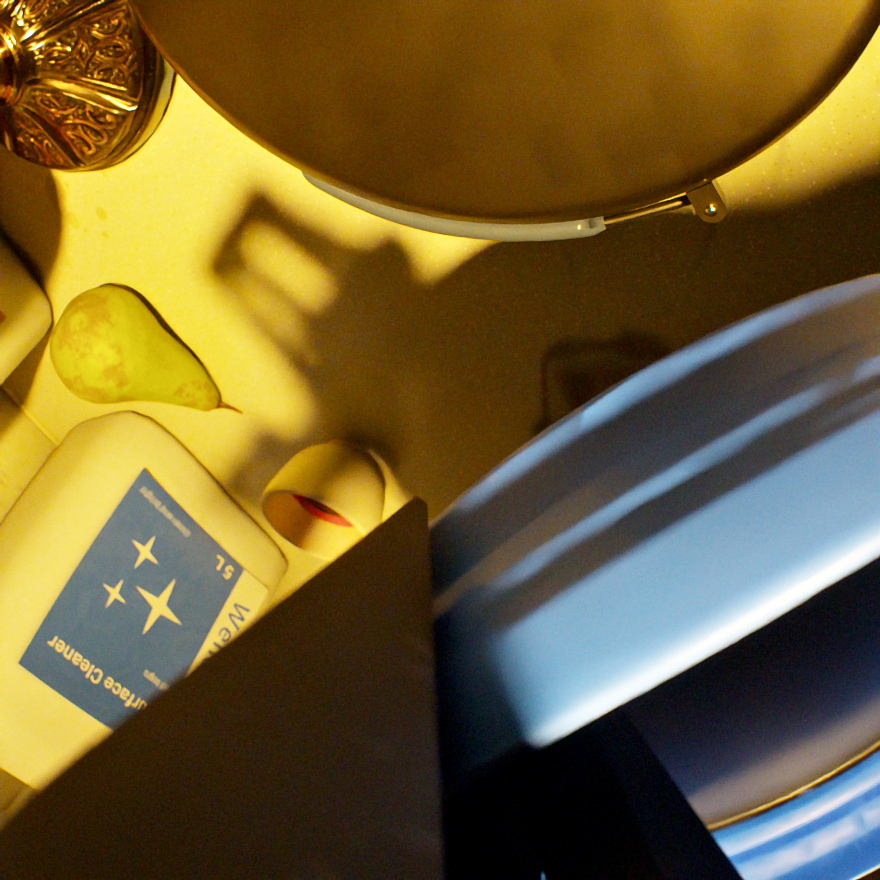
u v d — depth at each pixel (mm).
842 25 71
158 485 394
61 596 331
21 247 328
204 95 114
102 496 368
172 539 398
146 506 385
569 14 85
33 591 324
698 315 231
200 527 417
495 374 287
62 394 431
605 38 86
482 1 88
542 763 54
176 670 386
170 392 325
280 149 119
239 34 102
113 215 289
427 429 328
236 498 448
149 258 303
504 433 312
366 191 121
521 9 87
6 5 179
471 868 53
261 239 273
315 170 120
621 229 218
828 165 174
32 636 315
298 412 353
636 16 82
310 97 109
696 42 82
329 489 319
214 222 274
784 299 213
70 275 332
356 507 322
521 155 105
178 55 108
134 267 311
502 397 295
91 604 346
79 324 286
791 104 83
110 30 192
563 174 106
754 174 186
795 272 205
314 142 116
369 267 266
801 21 73
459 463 339
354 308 285
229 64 108
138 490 382
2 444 453
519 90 97
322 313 294
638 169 100
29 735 298
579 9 84
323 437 362
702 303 227
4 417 456
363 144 113
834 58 75
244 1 97
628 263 226
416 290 267
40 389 439
